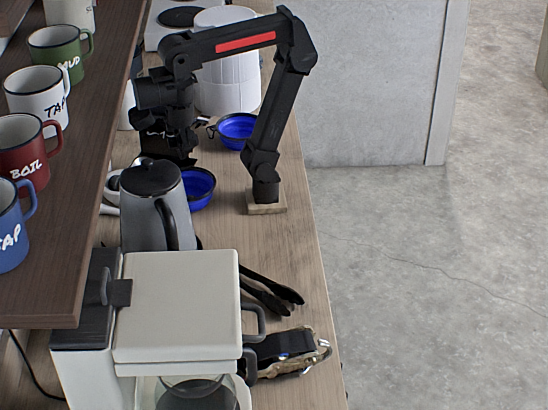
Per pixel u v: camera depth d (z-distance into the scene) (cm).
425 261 276.6
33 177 83.7
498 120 365.0
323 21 281.6
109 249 97.7
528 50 439.2
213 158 173.5
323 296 136.0
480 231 291.4
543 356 236.3
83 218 81.8
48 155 88.3
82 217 81.9
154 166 131.7
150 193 126.0
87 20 121.3
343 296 261.2
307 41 133.3
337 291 263.3
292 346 117.9
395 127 316.6
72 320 69.9
